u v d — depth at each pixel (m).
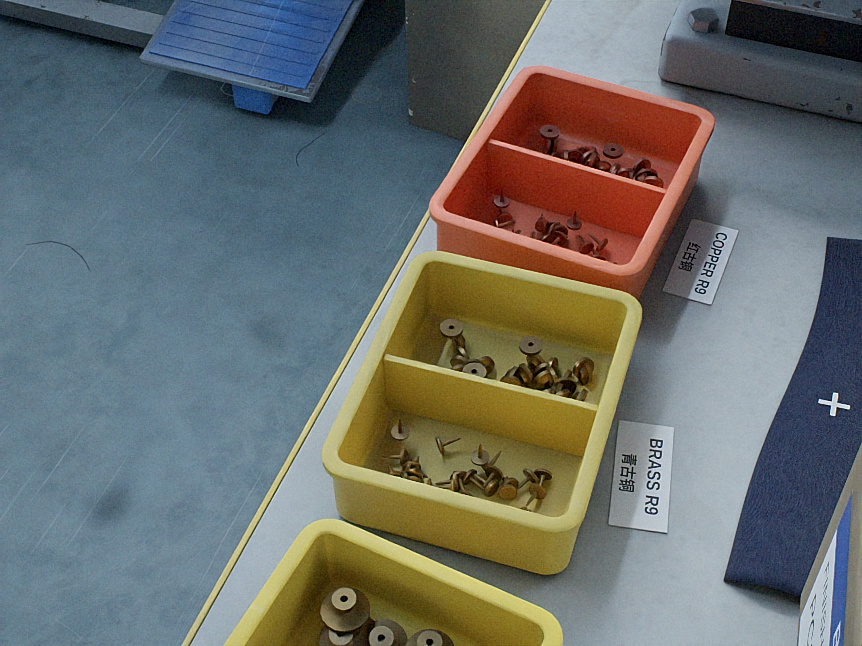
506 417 0.488
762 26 0.623
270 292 1.607
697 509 0.479
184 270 1.635
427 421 0.503
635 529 0.473
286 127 1.827
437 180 1.747
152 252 1.657
